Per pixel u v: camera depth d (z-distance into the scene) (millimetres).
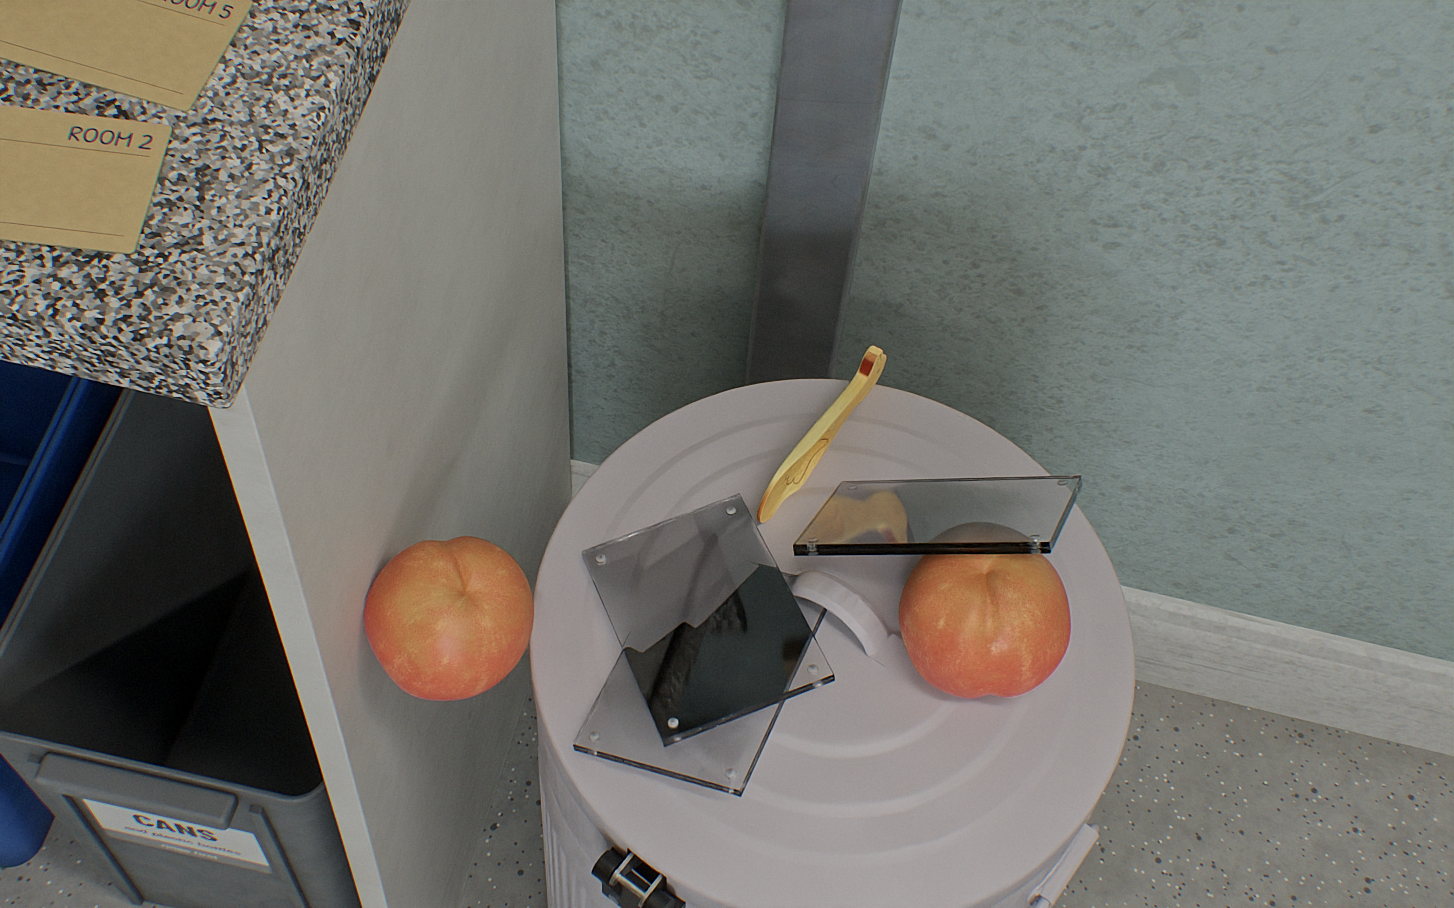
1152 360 1296
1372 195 1126
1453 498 1348
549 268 1279
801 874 939
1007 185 1187
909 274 1279
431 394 1032
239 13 765
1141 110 1110
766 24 1121
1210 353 1277
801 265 1233
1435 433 1294
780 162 1156
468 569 969
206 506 1514
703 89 1178
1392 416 1289
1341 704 1587
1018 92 1120
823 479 1047
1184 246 1196
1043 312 1280
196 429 1463
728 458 1056
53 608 1294
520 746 1575
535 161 1162
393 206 880
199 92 743
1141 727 1611
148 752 1507
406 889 1280
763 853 943
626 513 1036
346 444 891
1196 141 1121
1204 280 1218
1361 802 1587
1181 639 1561
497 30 1001
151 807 1199
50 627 1296
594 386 1481
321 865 1310
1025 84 1114
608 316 1399
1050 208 1195
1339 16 1025
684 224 1291
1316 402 1294
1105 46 1077
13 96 738
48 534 1363
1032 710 986
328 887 1354
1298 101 1079
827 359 1311
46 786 1206
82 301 691
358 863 1174
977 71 1114
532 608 991
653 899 941
